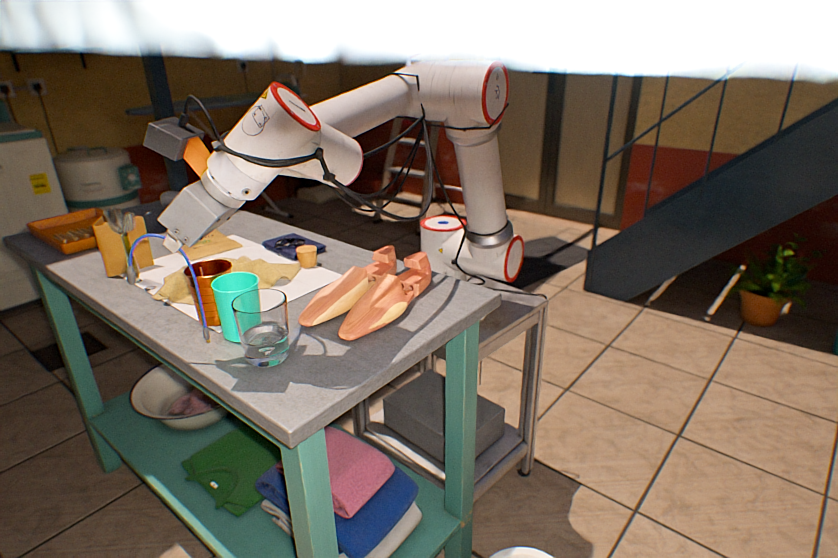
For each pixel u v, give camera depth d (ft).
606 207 12.013
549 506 5.140
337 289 3.251
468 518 4.217
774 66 8.859
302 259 3.821
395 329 3.050
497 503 5.186
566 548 4.724
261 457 4.747
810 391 6.663
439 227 4.401
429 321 3.125
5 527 5.062
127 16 0.557
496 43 0.304
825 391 6.658
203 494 4.421
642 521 4.964
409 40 0.342
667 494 5.249
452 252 4.339
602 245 8.797
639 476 5.456
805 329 8.000
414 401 5.321
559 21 0.278
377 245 11.494
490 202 3.843
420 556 3.859
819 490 5.262
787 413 6.297
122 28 0.573
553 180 12.573
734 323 8.198
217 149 2.232
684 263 8.045
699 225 7.732
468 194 3.843
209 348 2.906
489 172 3.683
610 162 11.619
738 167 7.176
